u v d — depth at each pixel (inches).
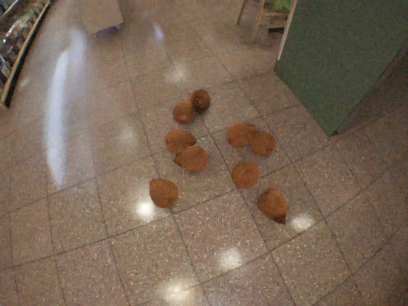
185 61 51.20
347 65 28.05
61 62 55.16
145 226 31.92
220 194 34.43
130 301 26.13
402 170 35.54
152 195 30.66
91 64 52.85
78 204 33.44
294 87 44.50
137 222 32.21
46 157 38.14
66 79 50.35
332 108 35.62
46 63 56.06
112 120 42.22
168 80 47.65
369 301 23.85
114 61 52.68
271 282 27.42
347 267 27.38
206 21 62.80
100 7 48.89
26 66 57.07
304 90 41.61
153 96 45.19
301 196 33.89
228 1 73.02
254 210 33.02
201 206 33.50
